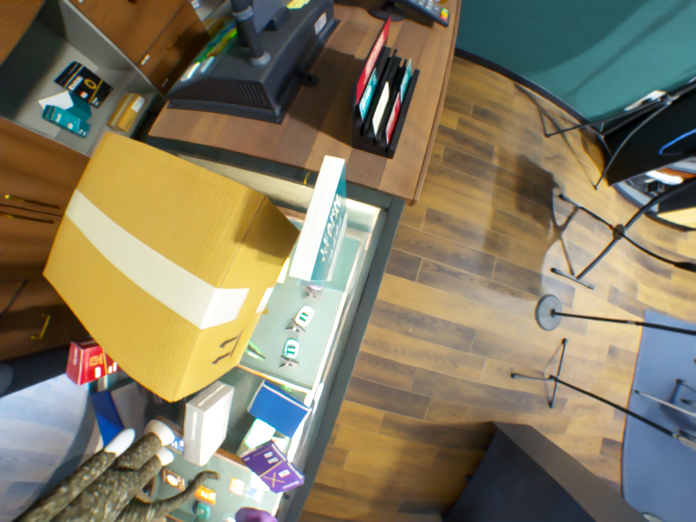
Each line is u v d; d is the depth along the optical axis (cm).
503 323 129.2
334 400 36.0
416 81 38.4
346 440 121.6
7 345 66.7
